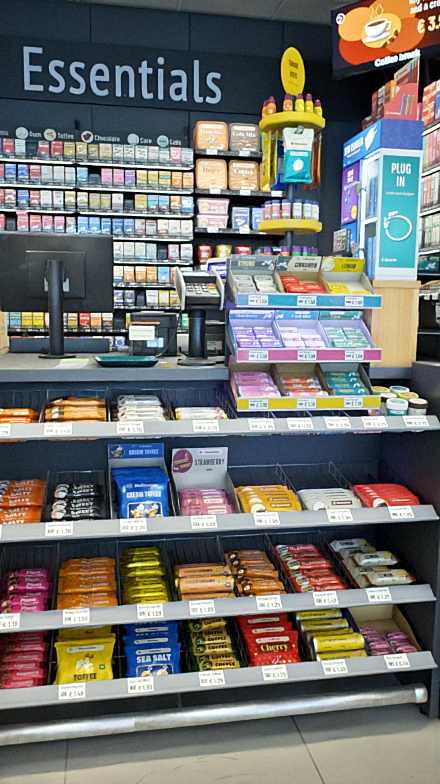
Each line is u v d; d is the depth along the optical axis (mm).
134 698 1750
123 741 1675
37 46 3856
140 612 1589
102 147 3656
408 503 1766
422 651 1773
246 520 1618
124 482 1680
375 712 1807
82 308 2133
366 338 1803
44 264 2050
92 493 1750
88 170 3861
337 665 1682
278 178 2021
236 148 3810
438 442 1693
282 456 1992
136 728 1575
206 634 1822
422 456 1778
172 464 1807
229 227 3968
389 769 1582
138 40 3971
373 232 1921
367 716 1789
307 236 4314
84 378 1675
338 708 1668
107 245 2074
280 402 1683
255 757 1620
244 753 1634
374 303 1718
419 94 3707
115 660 1821
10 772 1559
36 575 1770
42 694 1548
